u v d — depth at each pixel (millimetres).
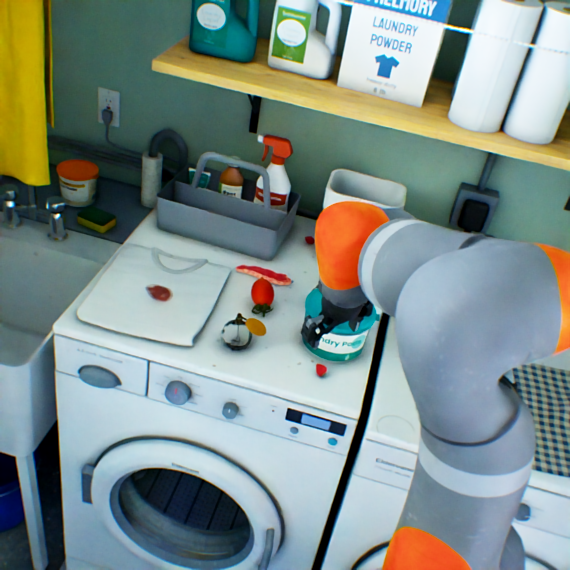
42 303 2020
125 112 2137
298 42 1669
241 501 1606
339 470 1542
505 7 1441
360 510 1538
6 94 1499
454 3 1752
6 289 2024
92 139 2218
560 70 1490
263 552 1696
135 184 2273
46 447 2452
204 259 1773
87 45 2046
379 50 1621
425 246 863
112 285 1618
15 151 1562
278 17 1652
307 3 1622
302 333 1304
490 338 693
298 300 1710
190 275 1709
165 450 1592
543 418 1509
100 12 1981
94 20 1998
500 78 1521
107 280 1628
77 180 2045
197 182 1876
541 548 1470
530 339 701
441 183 2024
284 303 1691
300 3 1622
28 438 1723
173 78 2039
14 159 1580
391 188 1855
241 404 1494
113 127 2176
